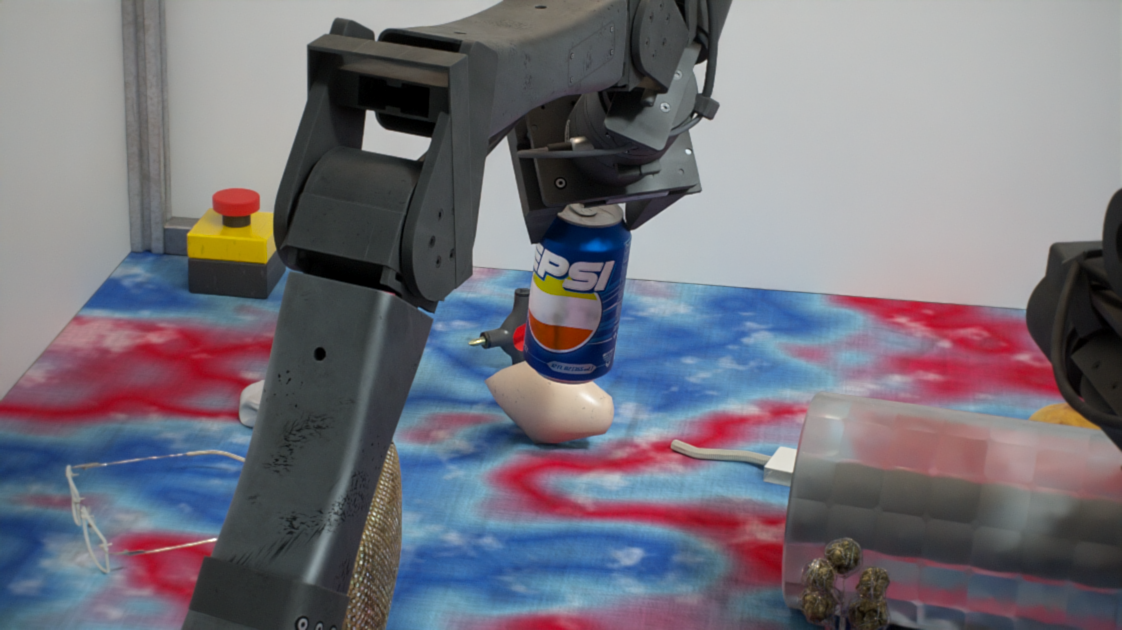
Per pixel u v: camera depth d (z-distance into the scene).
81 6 1.893
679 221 2.032
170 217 2.087
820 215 2.014
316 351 1.114
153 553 1.563
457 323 1.951
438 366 1.867
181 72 2.041
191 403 1.786
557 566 1.564
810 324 1.974
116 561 1.551
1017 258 2.005
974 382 1.873
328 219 1.113
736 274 2.043
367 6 1.998
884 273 2.026
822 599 1.333
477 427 1.763
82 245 1.943
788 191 2.010
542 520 1.625
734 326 1.965
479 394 1.819
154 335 1.906
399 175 1.113
